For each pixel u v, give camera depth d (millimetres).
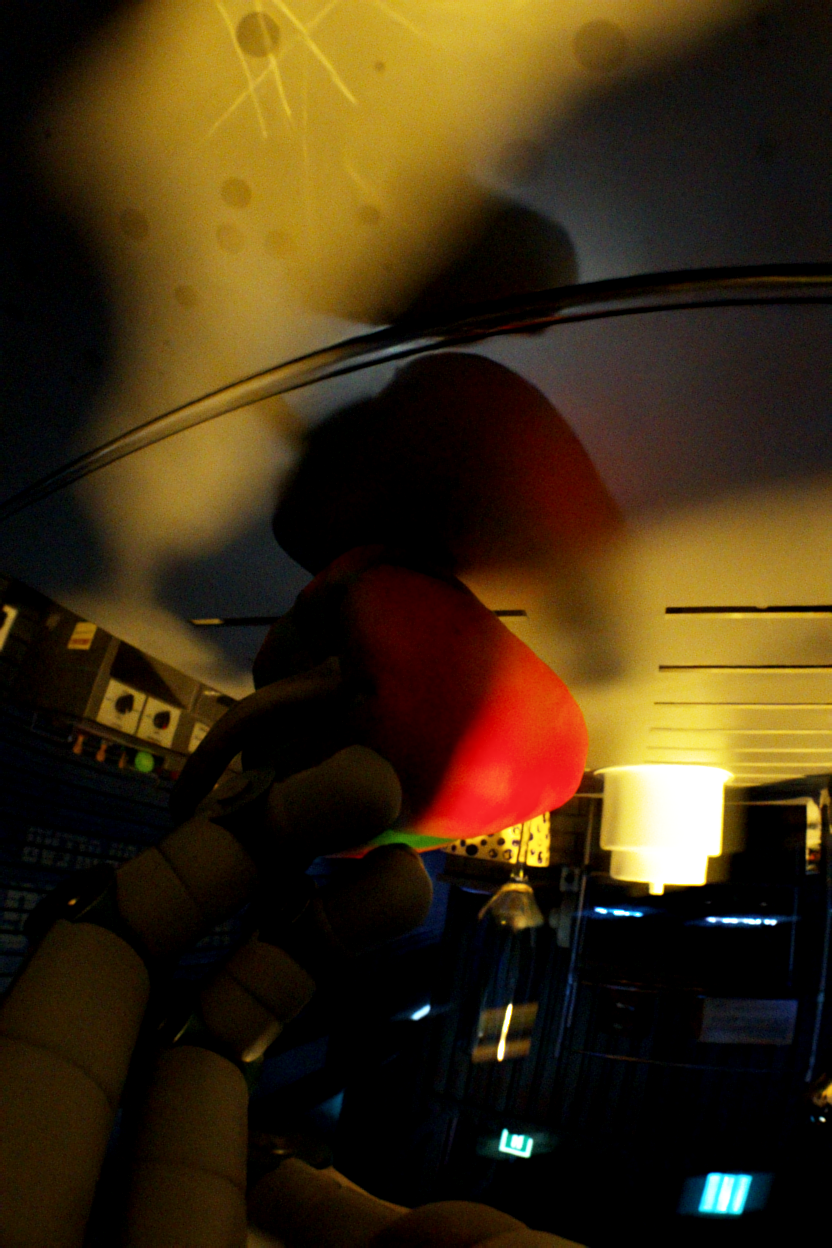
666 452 76
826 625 113
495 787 90
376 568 93
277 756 105
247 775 74
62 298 60
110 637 966
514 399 74
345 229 51
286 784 67
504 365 68
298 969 60
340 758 68
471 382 72
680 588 113
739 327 52
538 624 146
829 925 1013
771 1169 970
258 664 120
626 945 1634
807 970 1293
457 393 75
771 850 1471
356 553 105
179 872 56
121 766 1289
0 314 62
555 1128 1348
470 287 57
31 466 107
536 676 101
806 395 58
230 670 264
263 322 66
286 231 52
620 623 136
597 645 152
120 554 150
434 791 82
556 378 68
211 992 54
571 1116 1372
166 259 55
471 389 73
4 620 794
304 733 110
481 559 119
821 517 79
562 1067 1491
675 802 289
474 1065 1607
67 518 132
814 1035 890
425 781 81
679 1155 1130
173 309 64
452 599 91
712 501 84
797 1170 925
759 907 1396
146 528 131
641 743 257
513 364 67
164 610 194
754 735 214
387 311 62
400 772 79
